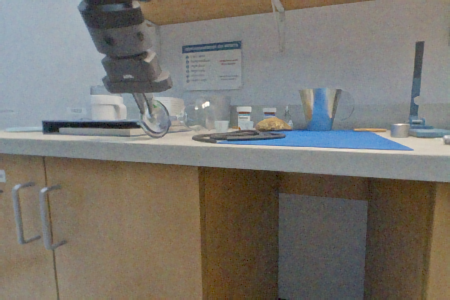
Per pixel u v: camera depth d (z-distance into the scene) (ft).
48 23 4.154
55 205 1.703
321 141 1.381
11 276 1.930
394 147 1.112
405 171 1.004
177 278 1.476
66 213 1.681
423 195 1.151
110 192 1.550
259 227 2.497
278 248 3.412
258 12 3.093
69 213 1.673
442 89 2.687
